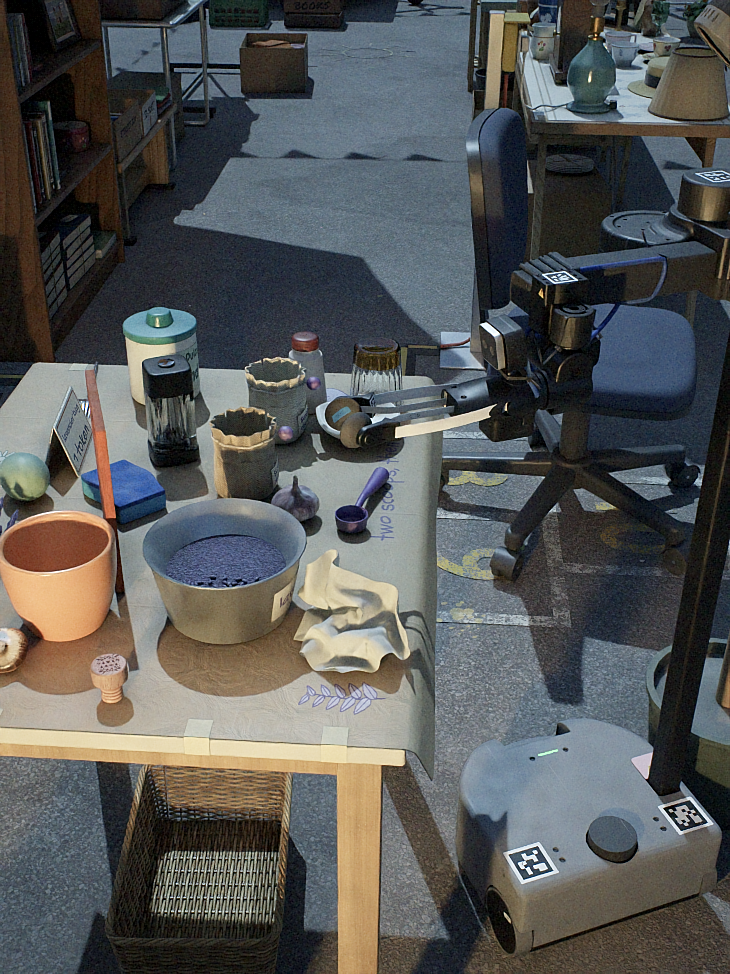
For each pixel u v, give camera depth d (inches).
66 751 46.05
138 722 43.89
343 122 236.62
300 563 52.92
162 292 156.92
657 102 121.75
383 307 152.81
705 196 54.51
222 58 291.34
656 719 75.38
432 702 46.88
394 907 71.07
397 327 147.19
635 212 58.84
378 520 56.05
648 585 99.88
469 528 107.41
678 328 102.90
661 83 121.50
